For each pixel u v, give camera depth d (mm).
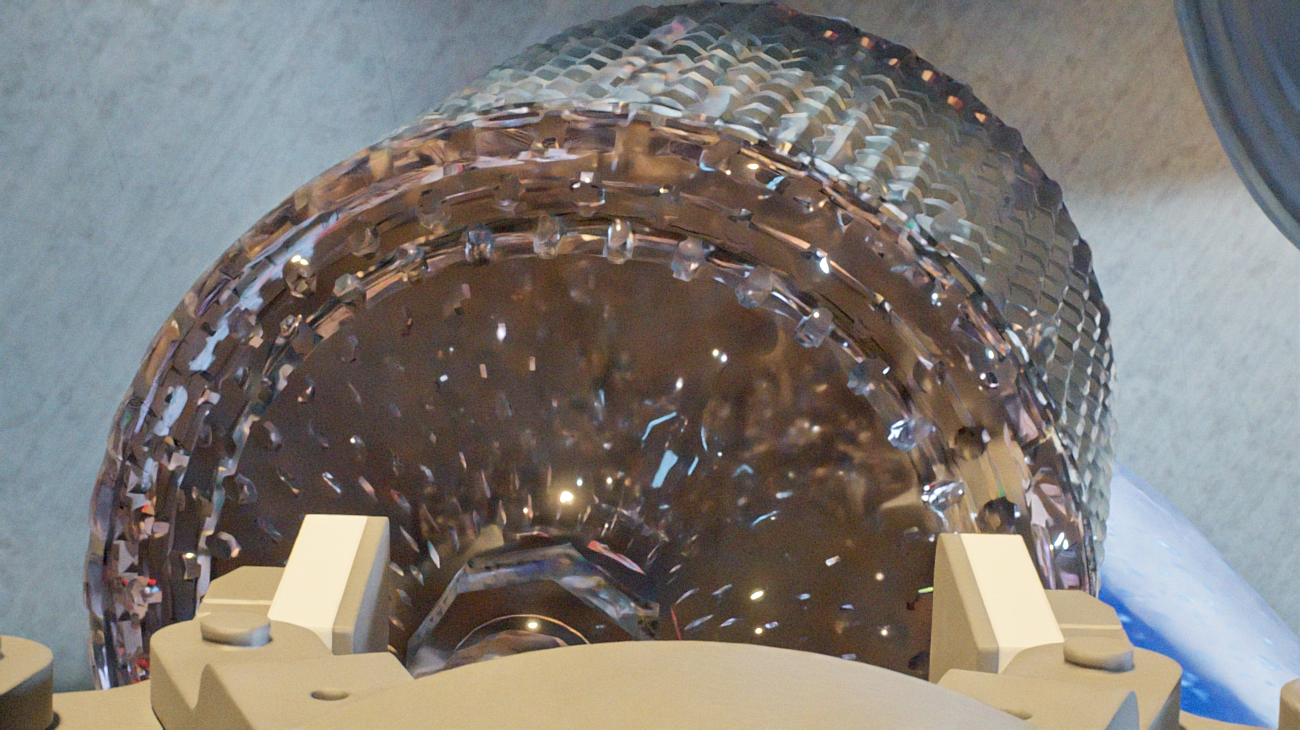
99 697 252
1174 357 540
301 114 470
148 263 468
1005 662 258
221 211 470
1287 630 502
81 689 487
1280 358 548
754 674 158
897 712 156
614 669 158
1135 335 536
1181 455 547
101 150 460
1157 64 520
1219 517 554
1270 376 548
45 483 474
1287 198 493
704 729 149
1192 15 509
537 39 479
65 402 471
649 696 154
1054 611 283
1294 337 548
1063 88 515
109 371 472
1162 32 518
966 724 158
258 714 217
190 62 461
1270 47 491
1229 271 538
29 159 457
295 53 466
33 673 240
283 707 218
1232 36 500
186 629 252
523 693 156
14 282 462
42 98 455
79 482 476
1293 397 552
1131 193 526
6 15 449
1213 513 554
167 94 461
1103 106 519
